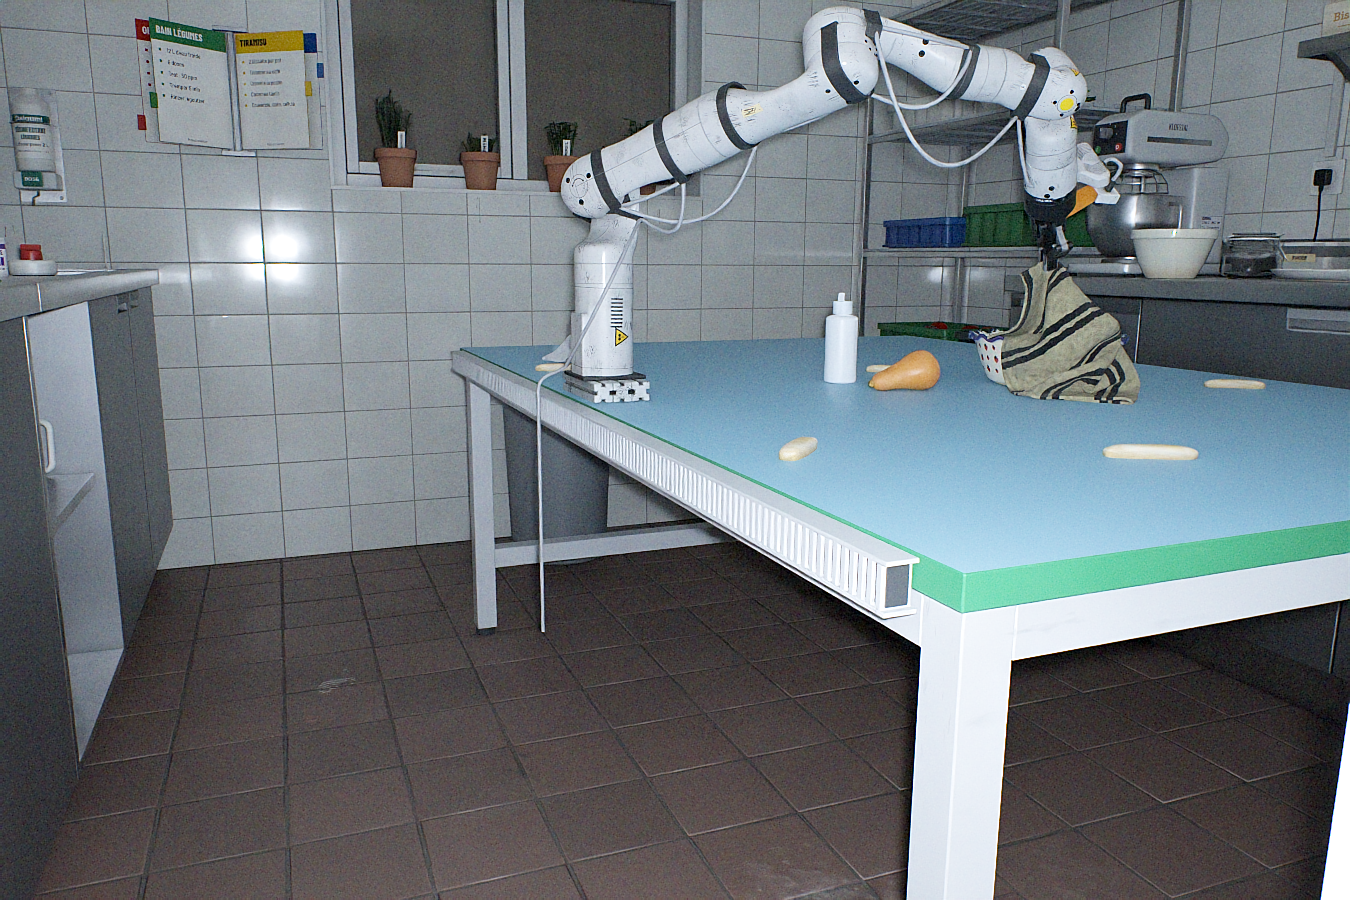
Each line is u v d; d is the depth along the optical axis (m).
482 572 2.486
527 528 3.094
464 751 1.928
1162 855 1.607
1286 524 0.837
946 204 3.814
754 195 3.516
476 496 2.445
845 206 3.655
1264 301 2.038
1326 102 2.500
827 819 1.703
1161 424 1.347
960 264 3.842
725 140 1.359
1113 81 3.121
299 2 2.887
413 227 3.115
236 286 2.961
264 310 3.001
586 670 2.312
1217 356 2.174
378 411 3.177
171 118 2.702
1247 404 1.542
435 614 2.669
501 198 3.197
